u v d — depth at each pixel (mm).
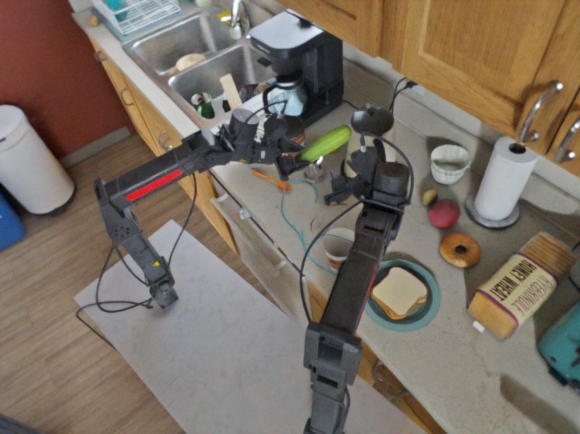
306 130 1511
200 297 1233
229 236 2059
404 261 1139
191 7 2144
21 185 2429
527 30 628
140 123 2508
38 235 2557
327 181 1358
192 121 1605
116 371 2005
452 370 976
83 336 2130
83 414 1902
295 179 1377
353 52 1535
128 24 2100
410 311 1066
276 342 1129
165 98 1711
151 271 1094
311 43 1286
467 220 1215
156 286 1139
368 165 844
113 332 1195
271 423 1012
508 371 963
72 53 2488
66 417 1902
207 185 1812
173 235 1378
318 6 997
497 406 923
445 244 1136
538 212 1204
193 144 917
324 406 779
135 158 2876
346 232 1115
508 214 1180
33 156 2379
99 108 2784
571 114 639
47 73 2473
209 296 1232
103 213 874
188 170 919
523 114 707
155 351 1149
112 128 2924
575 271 1089
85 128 2810
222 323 1177
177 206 2581
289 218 1285
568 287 1066
